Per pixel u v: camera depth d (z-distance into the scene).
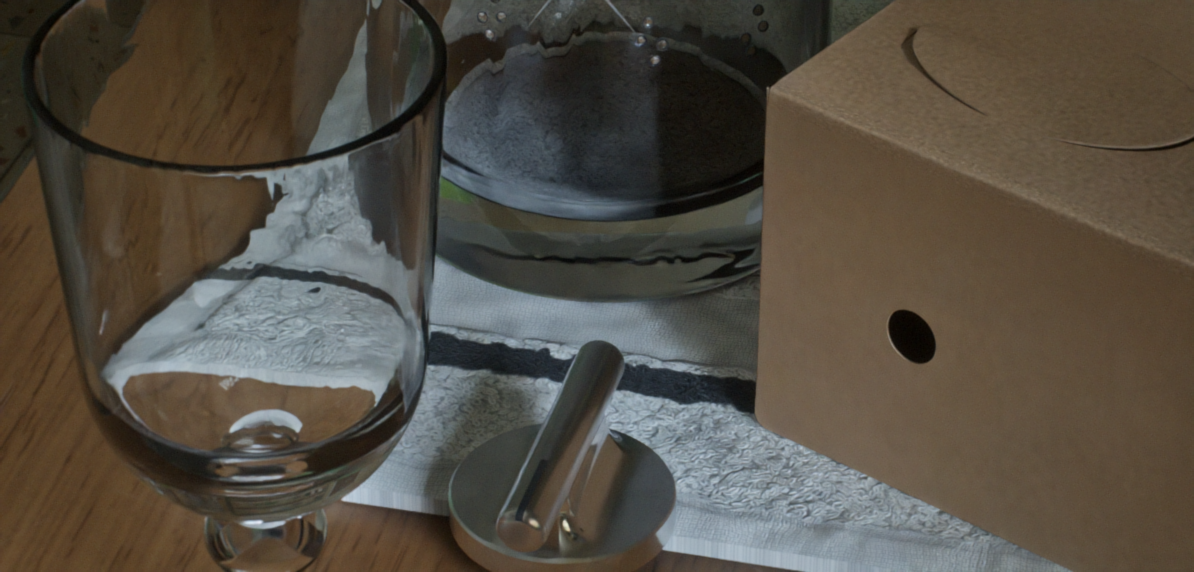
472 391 0.739
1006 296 0.672
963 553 0.699
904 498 0.713
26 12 2.328
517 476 0.683
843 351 0.706
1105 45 0.702
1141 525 0.677
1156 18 0.711
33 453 0.726
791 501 0.711
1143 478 0.671
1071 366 0.669
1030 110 0.682
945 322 0.685
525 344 0.754
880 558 0.697
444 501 0.709
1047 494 0.689
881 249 0.687
